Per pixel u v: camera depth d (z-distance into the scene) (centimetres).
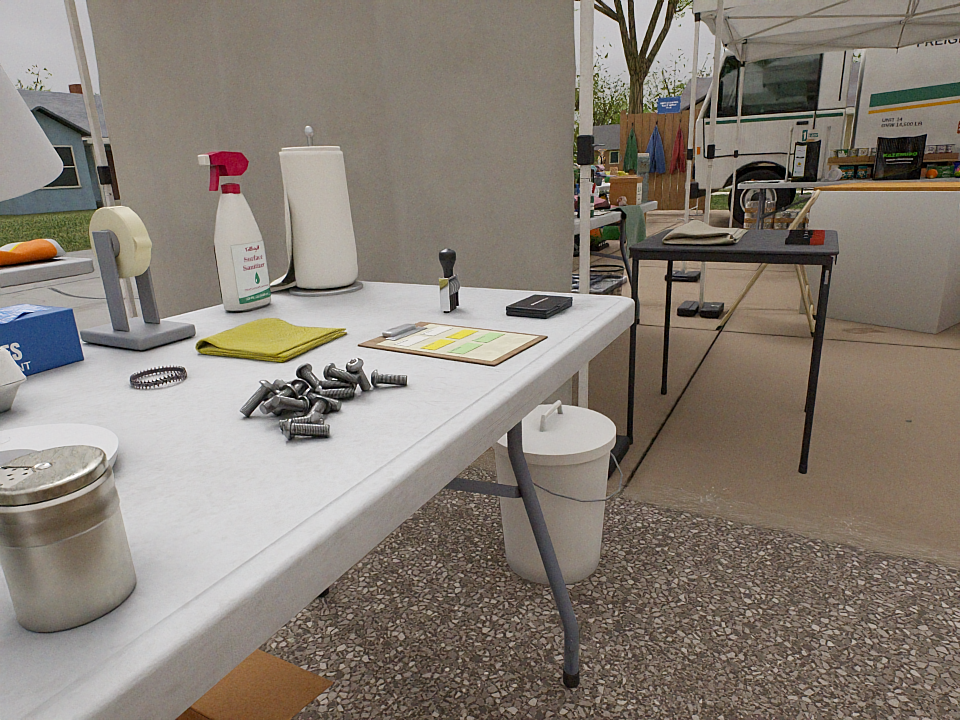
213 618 36.0
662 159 1168.0
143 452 58.0
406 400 68.3
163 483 51.9
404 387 72.5
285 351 85.8
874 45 669.8
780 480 197.8
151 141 280.1
